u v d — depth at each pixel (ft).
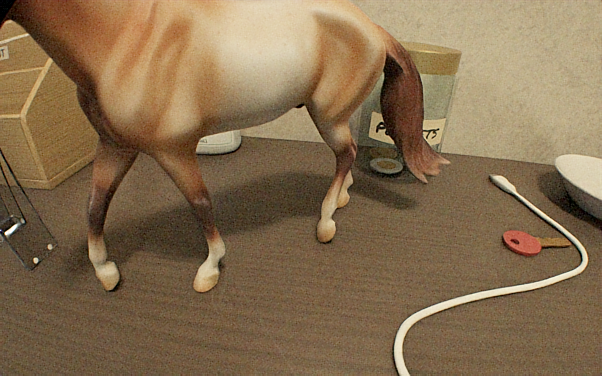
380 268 0.564
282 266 0.557
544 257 0.607
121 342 0.412
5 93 0.728
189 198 0.419
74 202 0.692
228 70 0.344
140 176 0.807
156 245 0.586
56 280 0.493
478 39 0.882
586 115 0.956
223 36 0.334
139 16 0.278
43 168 0.699
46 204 0.679
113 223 0.634
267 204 0.723
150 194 0.735
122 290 0.489
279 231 0.640
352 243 0.619
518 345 0.436
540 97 0.948
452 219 0.707
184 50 0.314
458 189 0.827
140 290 0.493
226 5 0.344
